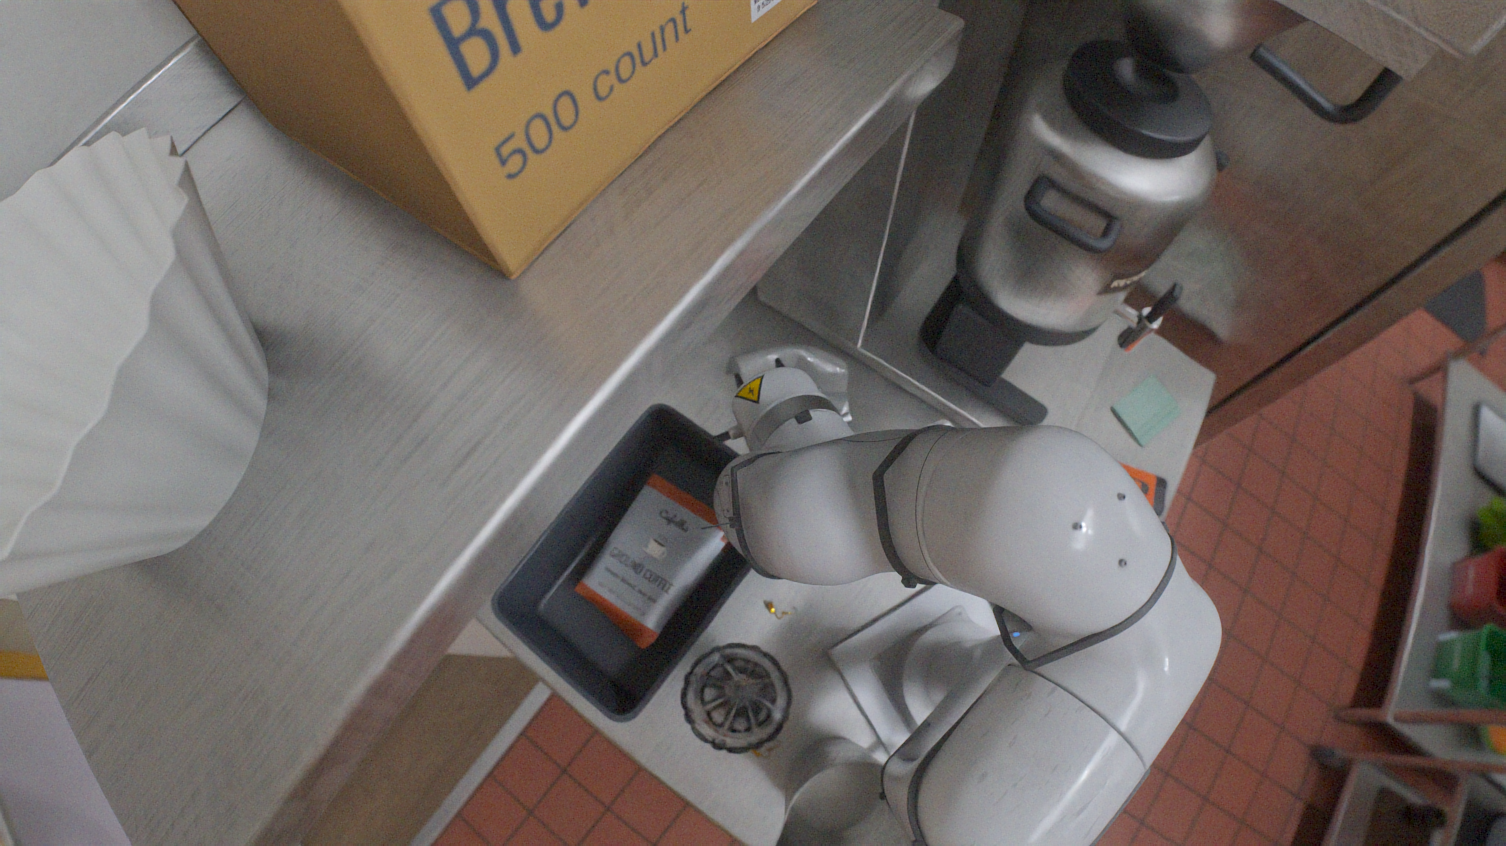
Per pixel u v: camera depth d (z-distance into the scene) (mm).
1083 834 193
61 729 967
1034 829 192
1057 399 763
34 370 149
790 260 730
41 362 151
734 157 201
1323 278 606
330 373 175
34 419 148
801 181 197
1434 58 360
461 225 171
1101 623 207
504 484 159
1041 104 450
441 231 194
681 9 174
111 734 129
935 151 556
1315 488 1619
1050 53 646
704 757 640
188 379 122
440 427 166
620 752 1441
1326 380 1767
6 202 129
